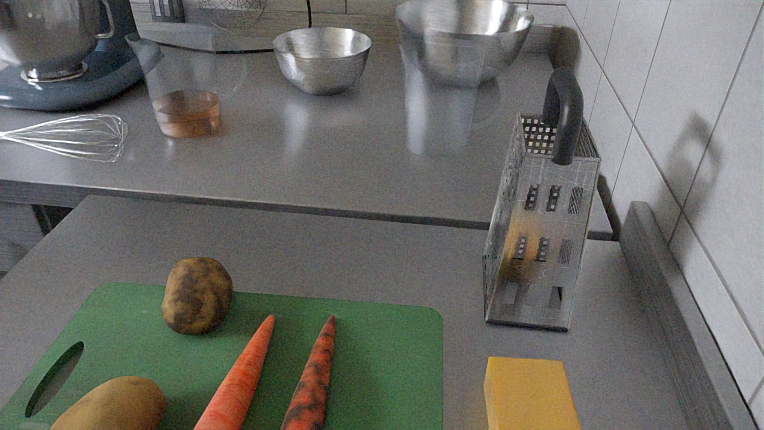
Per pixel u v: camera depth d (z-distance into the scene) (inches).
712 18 20.95
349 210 28.89
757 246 16.79
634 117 28.40
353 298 23.36
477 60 38.99
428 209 28.92
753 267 16.90
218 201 29.67
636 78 28.62
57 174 31.21
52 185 30.55
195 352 20.28
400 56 48.26
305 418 16.73
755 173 17.23
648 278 22.76
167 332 21.06
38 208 32.84
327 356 19.36
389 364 19.96
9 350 20.79
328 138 35.34
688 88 22.46
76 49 37.26
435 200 29.63
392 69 45.63
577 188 21.39
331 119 37.64
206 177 31.19
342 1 50.06
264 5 48.19
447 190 30.47
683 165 22.28
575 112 17.43
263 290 23.68
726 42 19.74
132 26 45.29
